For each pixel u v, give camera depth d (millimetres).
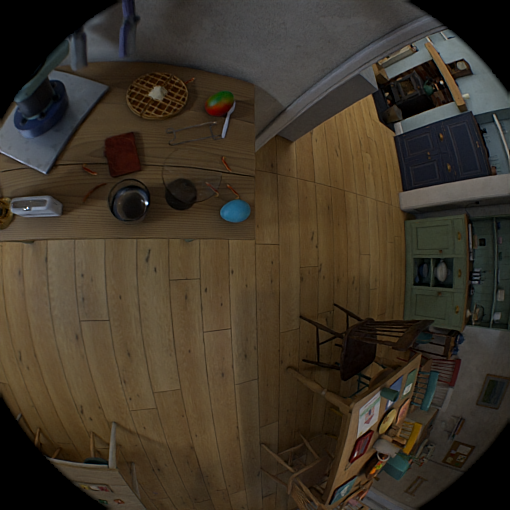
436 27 210
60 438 716
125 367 1055
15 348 674
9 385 576
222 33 388
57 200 358
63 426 760
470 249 1794
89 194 398
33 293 790
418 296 2396
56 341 850
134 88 414
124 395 1031
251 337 1467
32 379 710
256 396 1482
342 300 1912
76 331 923
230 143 574
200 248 1305
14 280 717
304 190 1699
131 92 412
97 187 406
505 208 1556
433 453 1914
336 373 1908
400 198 2497
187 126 512
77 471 431
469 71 1217
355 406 923
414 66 2002
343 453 920
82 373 912
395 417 1226
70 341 897
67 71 304
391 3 205
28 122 245
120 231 442
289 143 1635
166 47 404
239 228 589
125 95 418
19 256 742
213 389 1323
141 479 966
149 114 448
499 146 1445
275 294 1562
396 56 2119
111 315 1038
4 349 616
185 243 1260
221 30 376
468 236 1815
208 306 1326
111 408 974
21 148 273
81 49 75
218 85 548
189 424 1221
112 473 534
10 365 623
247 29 380
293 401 1656
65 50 176
